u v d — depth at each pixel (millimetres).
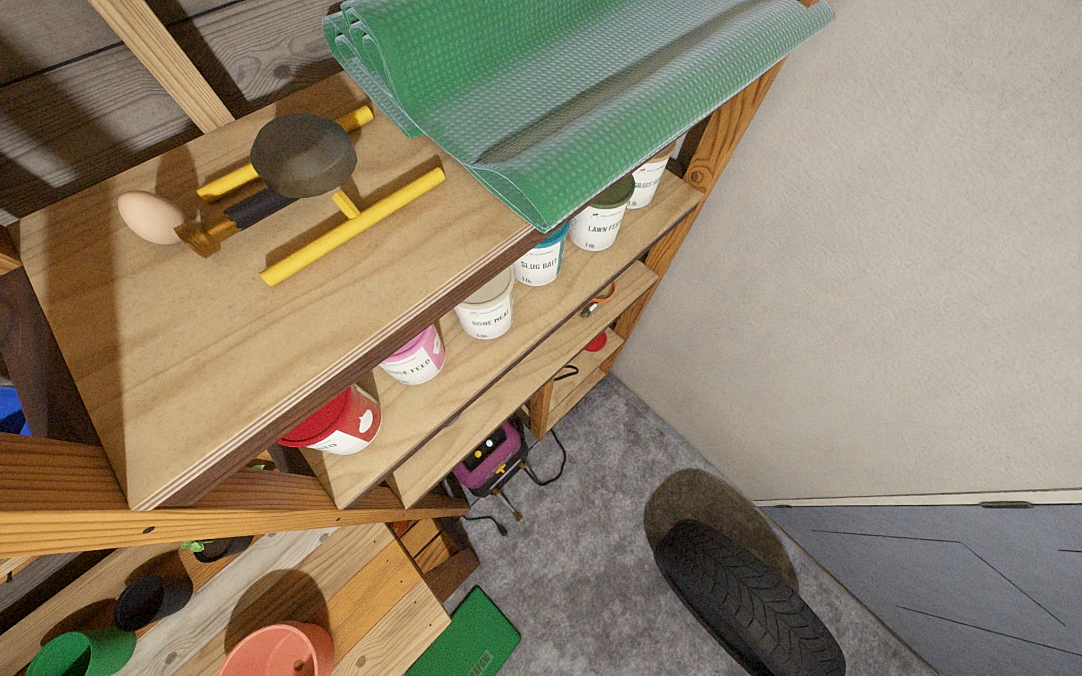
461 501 1633
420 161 415
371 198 391
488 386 664
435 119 429
